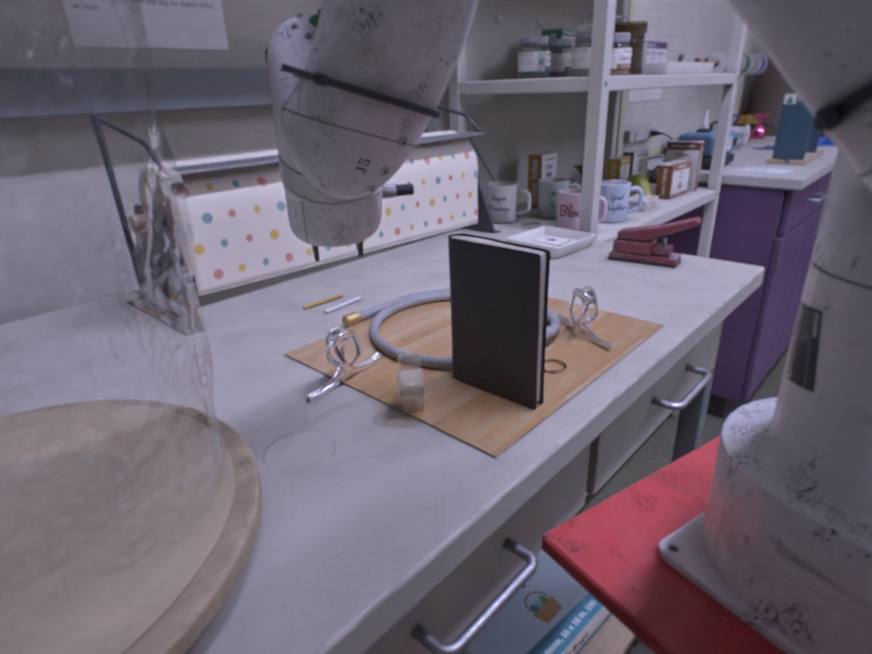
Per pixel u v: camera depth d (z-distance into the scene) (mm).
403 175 984
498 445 483
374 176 331
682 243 1987
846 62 129
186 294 736
